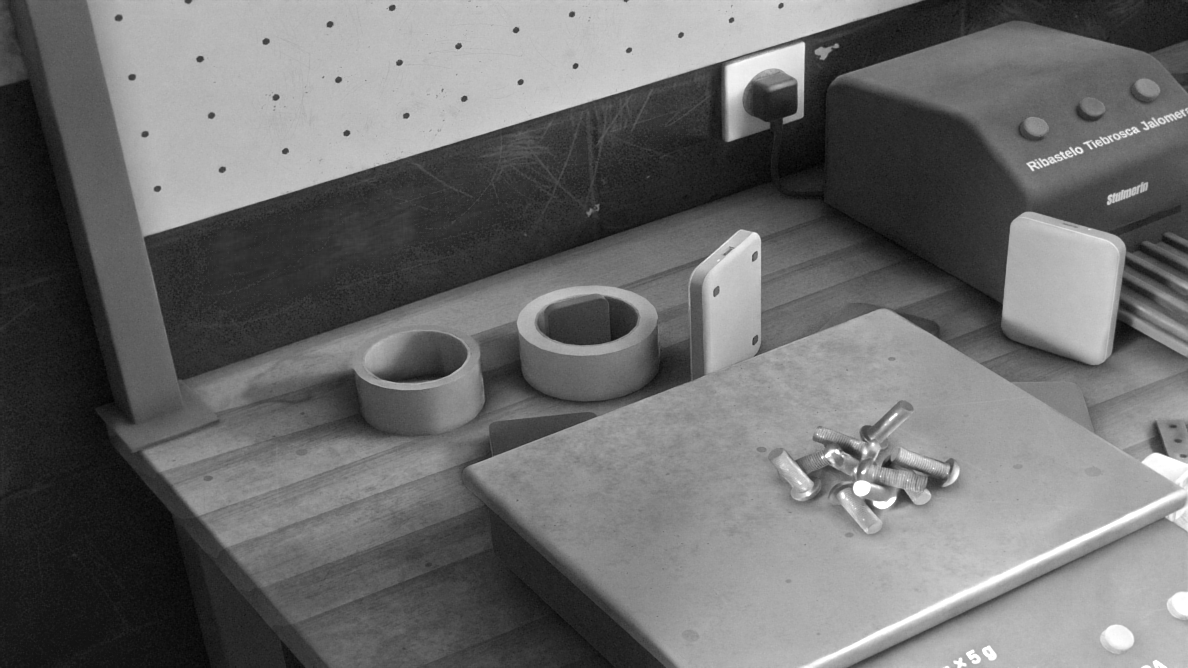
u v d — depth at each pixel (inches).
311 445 58.45
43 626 63.99
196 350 61.56
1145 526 49.29
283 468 57.53
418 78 59.67
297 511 55.77
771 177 71.26
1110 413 58.17
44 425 59.97
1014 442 51.06
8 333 57.63
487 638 50.90
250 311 61.90
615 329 62.18
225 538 54.86
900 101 63.05
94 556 63.62
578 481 50.41
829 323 61.99
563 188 66.21
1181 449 56.21
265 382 61.40
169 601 66.33
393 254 63.78
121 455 62.11
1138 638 47.04
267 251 61.06
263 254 61.04
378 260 63.58
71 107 52.90
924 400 52.82
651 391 60.12
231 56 55.84
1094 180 60.68
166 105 55.54
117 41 53.71
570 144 65.38
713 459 50.97
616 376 59.41
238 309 61.61
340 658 50.48
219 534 55.02
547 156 65.11
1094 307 58.90
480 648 50.59
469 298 65.14
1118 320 62.41
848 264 65.99
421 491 56.32
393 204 62.73
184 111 55.94
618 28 62.80
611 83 63.83
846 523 48.52
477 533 54.59
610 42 62.93
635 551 47.93
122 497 62.99
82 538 62.98
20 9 51.34
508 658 50.22
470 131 61.77
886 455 50.81
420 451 57.97
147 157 56.07
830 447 49.33
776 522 48.66
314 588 52.88
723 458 50.99
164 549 65.04
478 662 50.14
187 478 57.31
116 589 64.83
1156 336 59.75
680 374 60.84
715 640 45.10
